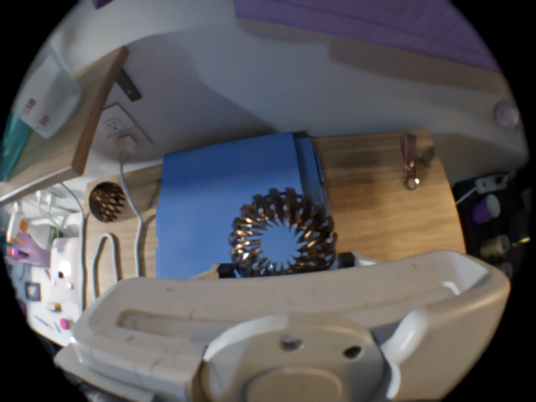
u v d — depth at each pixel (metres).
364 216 0.332
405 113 0.353
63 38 0.146
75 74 0.193
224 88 0.290
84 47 0.173
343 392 0.057
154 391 0.052
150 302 0.094
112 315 0.079
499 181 0.570
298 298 0.093
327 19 0.124
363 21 0.122
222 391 0.059
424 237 0.306
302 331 0.055
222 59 0.246
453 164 0.554
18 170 0.153
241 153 0.349
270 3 0.113
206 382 0.059
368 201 0.339
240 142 0.356
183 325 0.081
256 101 0.321
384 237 0.317
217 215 0.319
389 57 0.244
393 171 0.351
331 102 0.331
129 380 0.052
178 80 0.264
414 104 0.329
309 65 0.265
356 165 0.362
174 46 0.215
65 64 0.181
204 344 0.066
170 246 0.311
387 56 0.243
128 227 0.375
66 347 0.062
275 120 0.364
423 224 0.313
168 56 0.226
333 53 0.246
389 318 0.070
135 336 0.067
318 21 0.126
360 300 0.083
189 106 0.312
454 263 0.087
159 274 0.298
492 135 0.399
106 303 0.088
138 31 0.183
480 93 0.273
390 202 0.334
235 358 0.057
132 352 0.057
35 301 0.490
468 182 0.648
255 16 0.122
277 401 0.056
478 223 0.581
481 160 0.536
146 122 0.325
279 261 0.287
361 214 0.334
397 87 0.296
